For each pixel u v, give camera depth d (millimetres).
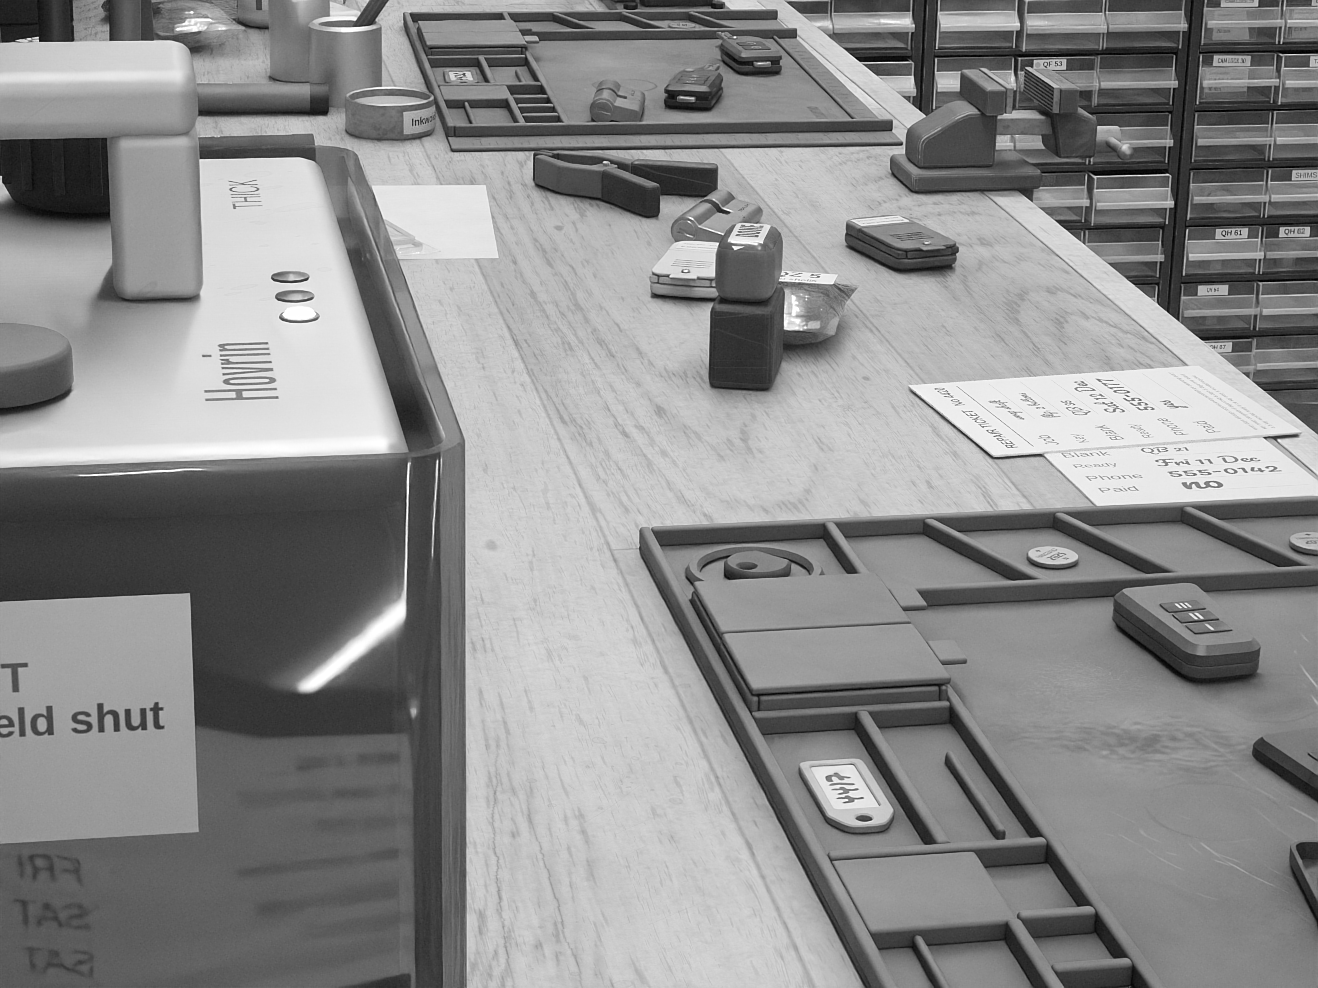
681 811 952
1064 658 1072
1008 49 3317
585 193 1729
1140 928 876
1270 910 888
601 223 1675
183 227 396
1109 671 1061
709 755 993
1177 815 949
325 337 385
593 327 1476
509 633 1092
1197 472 1279
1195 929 876
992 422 1336
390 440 348
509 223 1671
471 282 1551
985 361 1434
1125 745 1000
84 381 365
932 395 1373
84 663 341
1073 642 1087
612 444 1303
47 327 387
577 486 1249
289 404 358
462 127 1863
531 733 1008
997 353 1447
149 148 392
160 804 348
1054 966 838
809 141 1872
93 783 346
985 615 1110
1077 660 1071
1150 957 859
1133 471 1278
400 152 1834
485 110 1941
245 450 343
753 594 1083
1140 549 1181
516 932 872
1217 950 864
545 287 1545
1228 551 1181
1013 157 1800
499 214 1690
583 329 1472
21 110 387
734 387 1382
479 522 1205
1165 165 3395
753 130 1892
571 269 1580
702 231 1624
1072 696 1039
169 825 349
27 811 345
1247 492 1255
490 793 962
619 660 1070
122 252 396
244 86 1925
